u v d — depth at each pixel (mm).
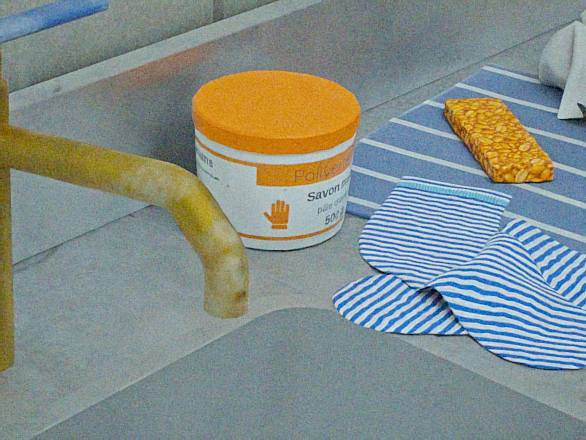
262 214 1062
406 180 1171
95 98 1051
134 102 1080
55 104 1026
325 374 1028
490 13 1372
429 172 1190
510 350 978
